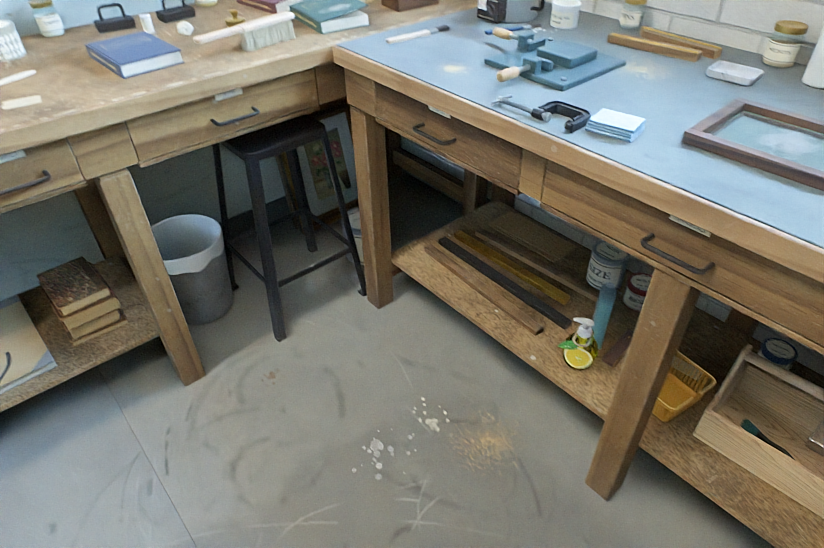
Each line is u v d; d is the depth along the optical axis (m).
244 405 1.696
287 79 1.473
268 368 1.808
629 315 1.698
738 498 1.247
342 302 2.044
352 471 1.522
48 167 1.207
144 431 1.630
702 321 1.674
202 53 1.440
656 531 1.385
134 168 1.955
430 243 1.993
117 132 1.263
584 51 1.297
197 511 1.442
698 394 1.370
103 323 1.664
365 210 1.772
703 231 0.919
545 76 1.245
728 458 1.324
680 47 1.362
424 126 1.361
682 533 1.380
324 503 1.453
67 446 1.595
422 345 1.875
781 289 0.861
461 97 1.203
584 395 1.471
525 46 1.388
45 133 1.152
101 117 1.205
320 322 1.966
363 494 1.471
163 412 1.681
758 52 1.384
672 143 1.022
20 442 1.608
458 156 1.311
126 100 1.222
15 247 1.828
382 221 1.800
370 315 1.990
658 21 1.536
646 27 1.480
